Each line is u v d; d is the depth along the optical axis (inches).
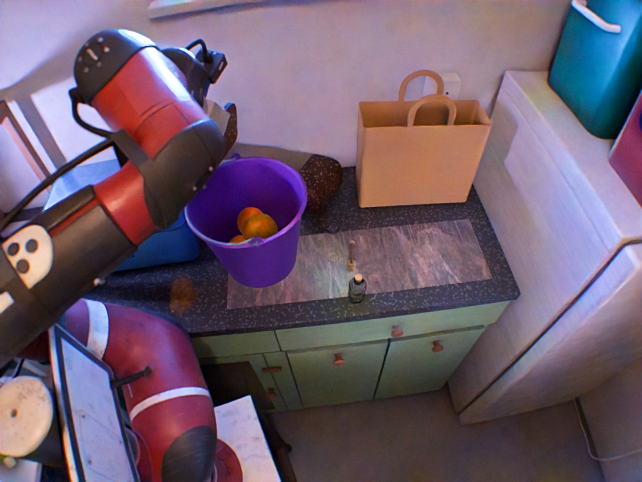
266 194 38.27
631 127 24.69
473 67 37.96
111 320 22.35
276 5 31.15
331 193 43.04
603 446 55.66
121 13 29.23
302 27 33.11
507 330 42.60
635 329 33.90
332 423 63.34
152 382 22.01
